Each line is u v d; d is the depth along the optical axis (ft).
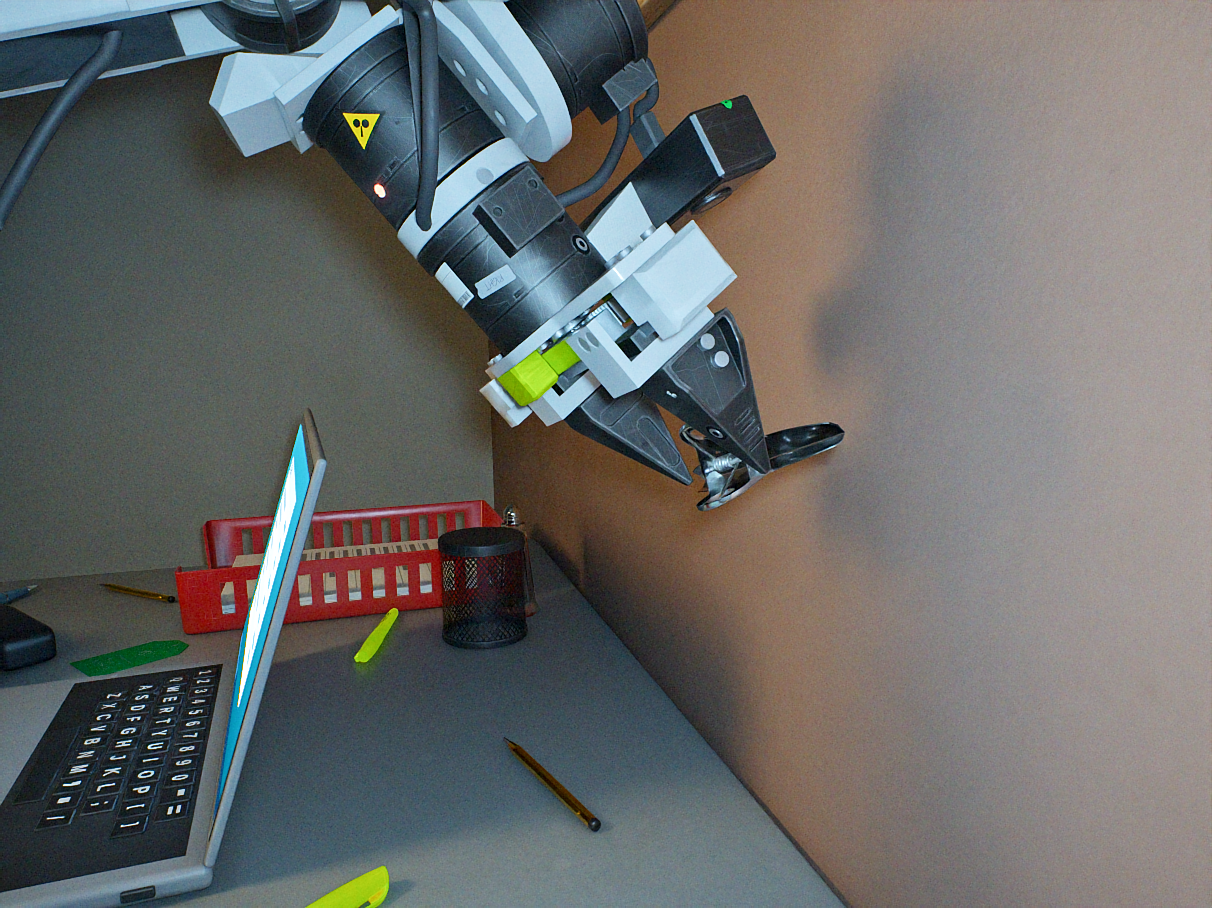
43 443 4.875
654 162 1.128
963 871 1.236
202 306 4.992
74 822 1.713
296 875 1.620
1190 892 0.892
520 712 2.281
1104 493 0.964
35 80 1.026
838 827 1.568
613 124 2.646
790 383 1.648
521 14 1.045
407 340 5.312
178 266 4.934
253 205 4.993
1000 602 1.131
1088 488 0.984
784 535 1.706
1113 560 0.957
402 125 1.016
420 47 1.010
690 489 2.187
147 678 2.413
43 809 1.762
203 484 5.118
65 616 3.128
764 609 1.812
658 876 1.597
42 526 4.929
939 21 1.186
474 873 1.615
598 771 1.974
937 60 1.194
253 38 1.060
